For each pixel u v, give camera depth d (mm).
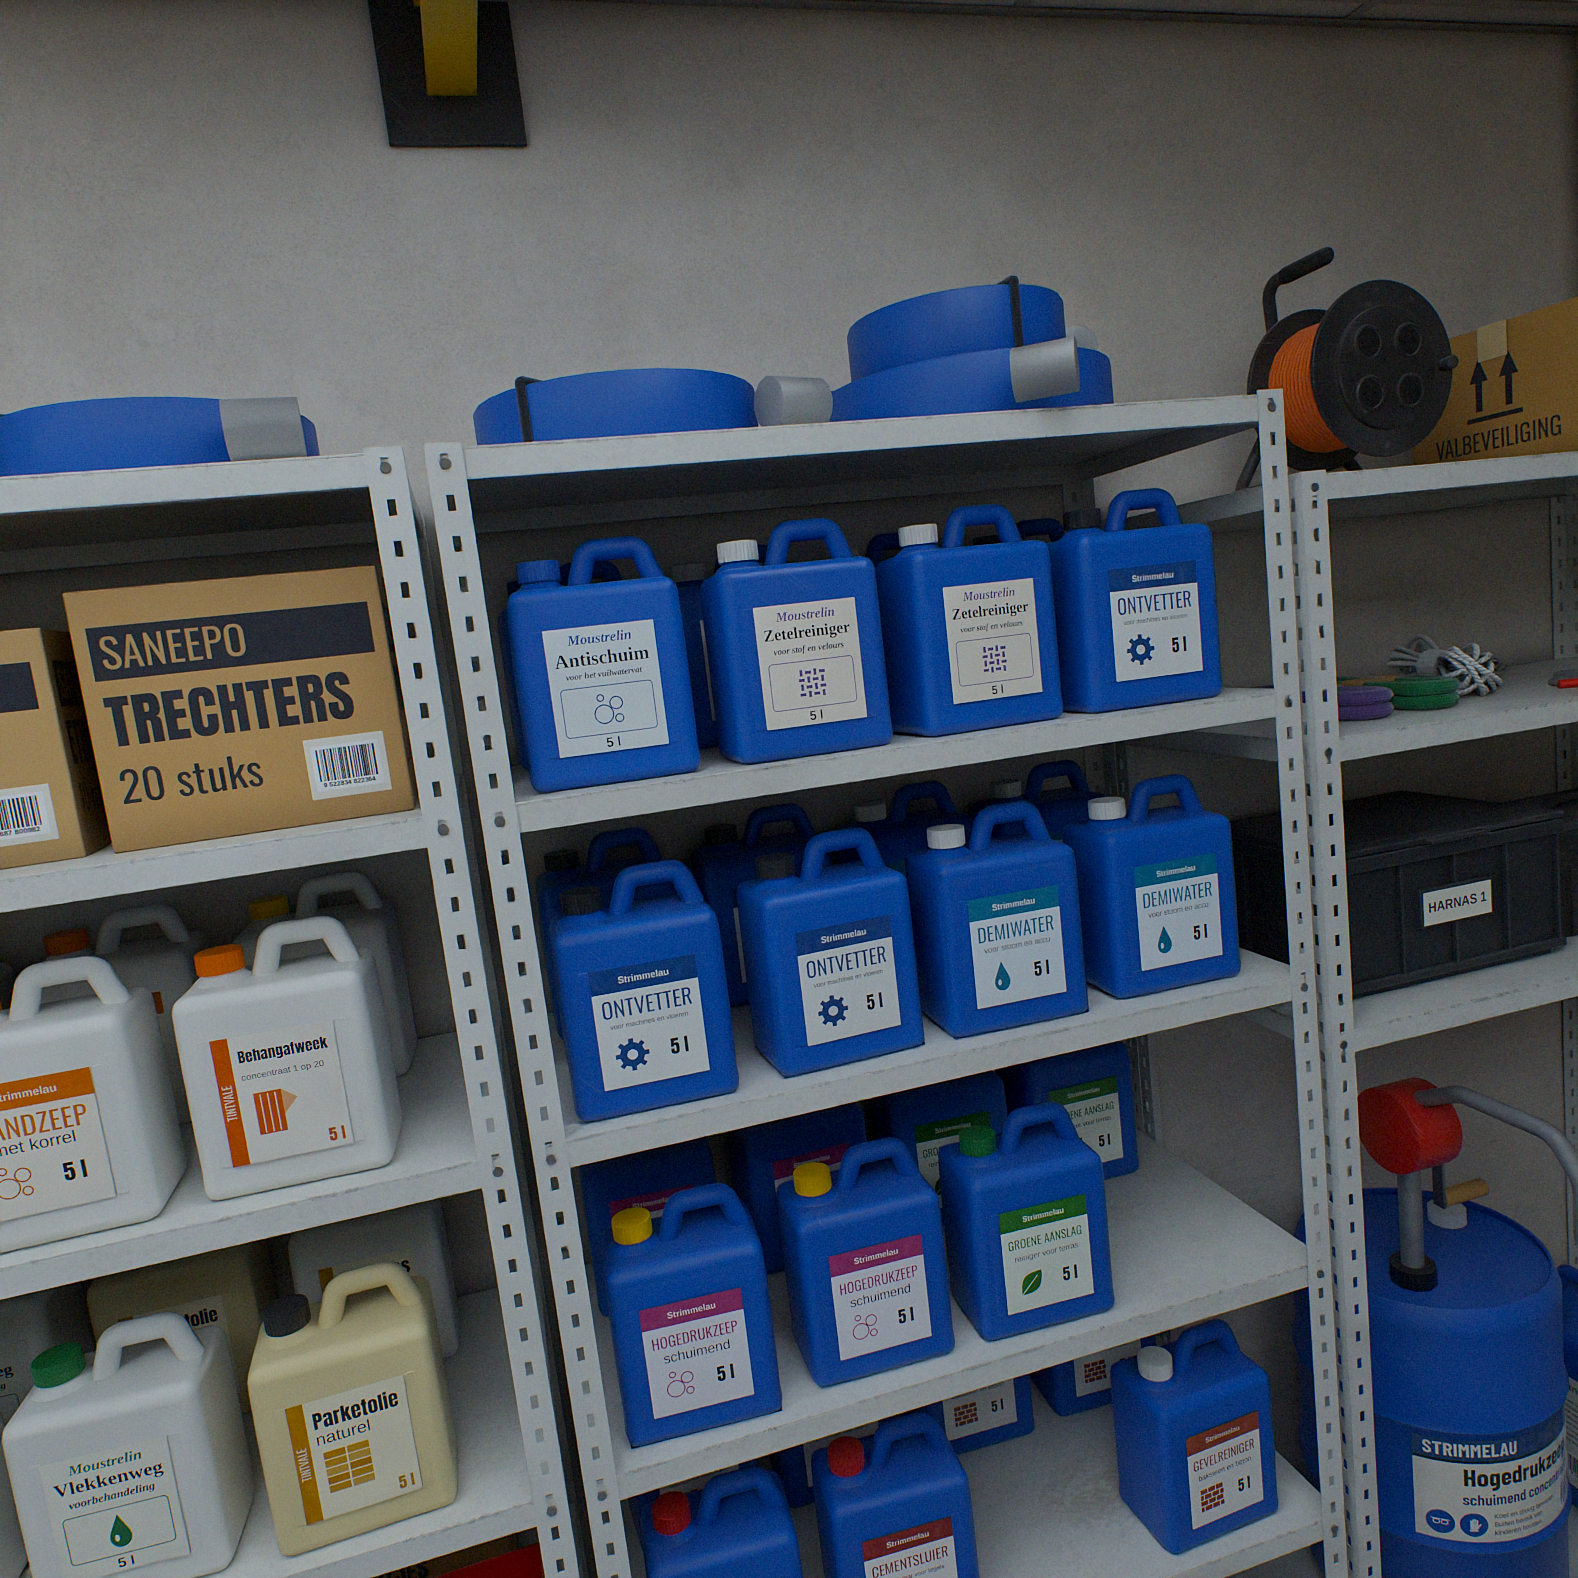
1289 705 1393
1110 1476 1663
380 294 1500
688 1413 1297
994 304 1344
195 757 1129
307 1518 1184
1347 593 1966
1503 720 1494
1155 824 1423
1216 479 1873
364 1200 1152
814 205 1646
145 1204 1117
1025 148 1726
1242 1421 1519
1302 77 1843
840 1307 1344
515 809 1152
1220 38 1797
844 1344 1350
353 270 1488
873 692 1272
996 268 1732
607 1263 1298
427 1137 1253
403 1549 1199
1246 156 1830
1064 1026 1362
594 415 1208
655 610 1207
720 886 1544
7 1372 1354
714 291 1619
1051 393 1253
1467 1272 1774
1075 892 1370
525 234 1542
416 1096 1380
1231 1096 2003
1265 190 1845
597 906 1258
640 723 1213
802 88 1625
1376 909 1568
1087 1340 1410
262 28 1433
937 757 1277
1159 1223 1632
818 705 1254
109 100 1395
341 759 1169
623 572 1623
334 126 1466
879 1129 1719
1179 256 1814
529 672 1183
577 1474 1737
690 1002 1244
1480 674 1664
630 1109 1242
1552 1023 2193
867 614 1261
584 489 1457
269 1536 1225
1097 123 1754
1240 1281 1474
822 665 1251
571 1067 1228
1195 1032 1968
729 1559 1334
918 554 1288
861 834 1351
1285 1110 2038
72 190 1394
